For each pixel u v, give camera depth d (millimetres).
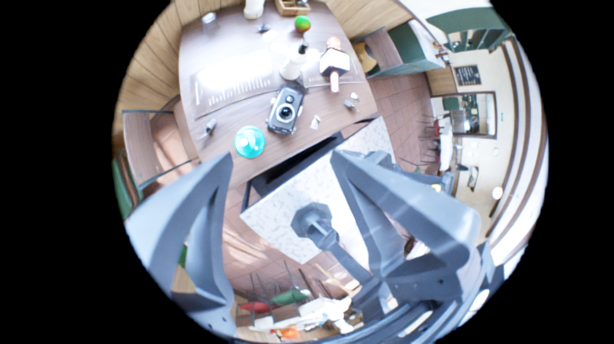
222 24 208
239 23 249
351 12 607
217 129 299
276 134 403
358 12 613
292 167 875
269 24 316
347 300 822
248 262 934
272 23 321
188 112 231
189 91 219
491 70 905
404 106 2154
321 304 679
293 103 345
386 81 1835
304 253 536
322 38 444
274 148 403
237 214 923
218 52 246
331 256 1544
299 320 482
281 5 277
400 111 2074
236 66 293
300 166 899
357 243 1800
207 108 266
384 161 215
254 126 363
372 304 95
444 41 1147
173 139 553
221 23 203
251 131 351
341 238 1598
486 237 1200
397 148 2073
